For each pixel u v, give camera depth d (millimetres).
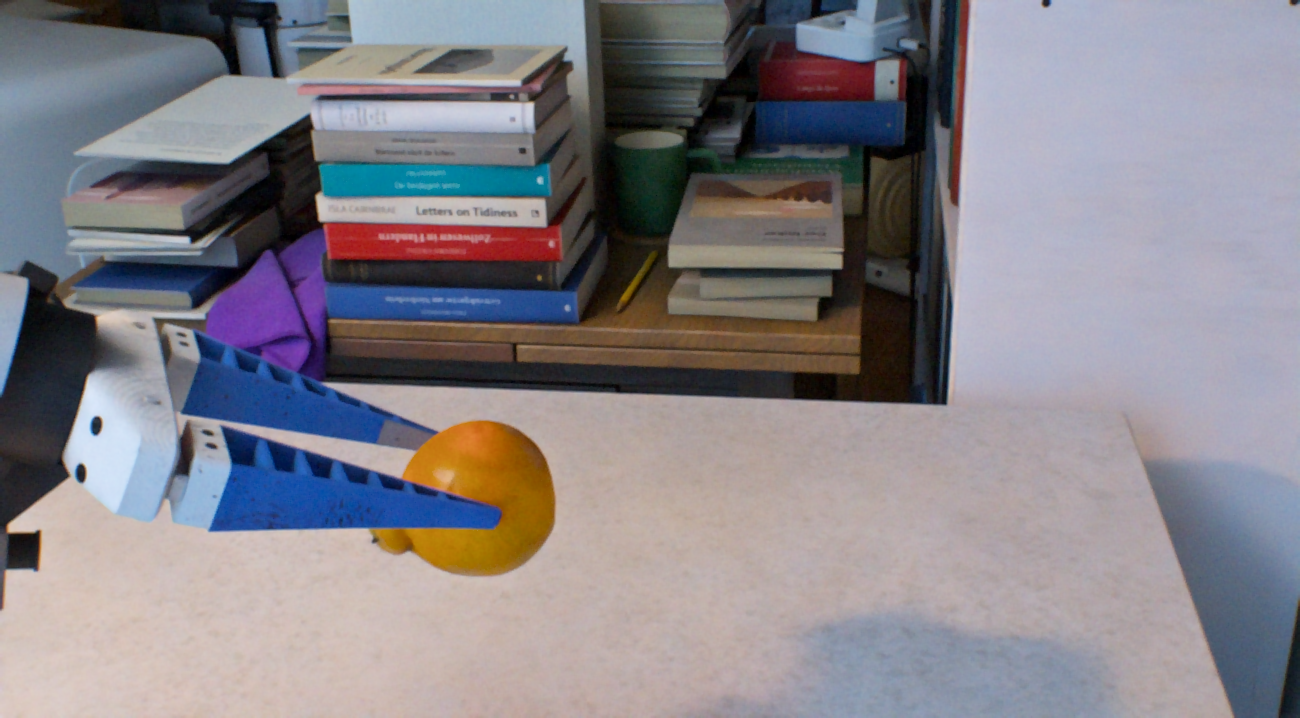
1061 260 1026
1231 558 1099
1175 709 694
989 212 1021
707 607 792
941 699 708
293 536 881
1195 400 1052
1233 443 1061
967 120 997
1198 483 1079
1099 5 951
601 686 729
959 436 972
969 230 1029
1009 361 1065
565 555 848
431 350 1276
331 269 1270
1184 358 1041
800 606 789
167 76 1763
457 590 817
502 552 589
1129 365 1050
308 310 1281
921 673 729
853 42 1576
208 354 621
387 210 1232
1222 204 991
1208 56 952
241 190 1379
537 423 1016
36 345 502
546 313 1249
